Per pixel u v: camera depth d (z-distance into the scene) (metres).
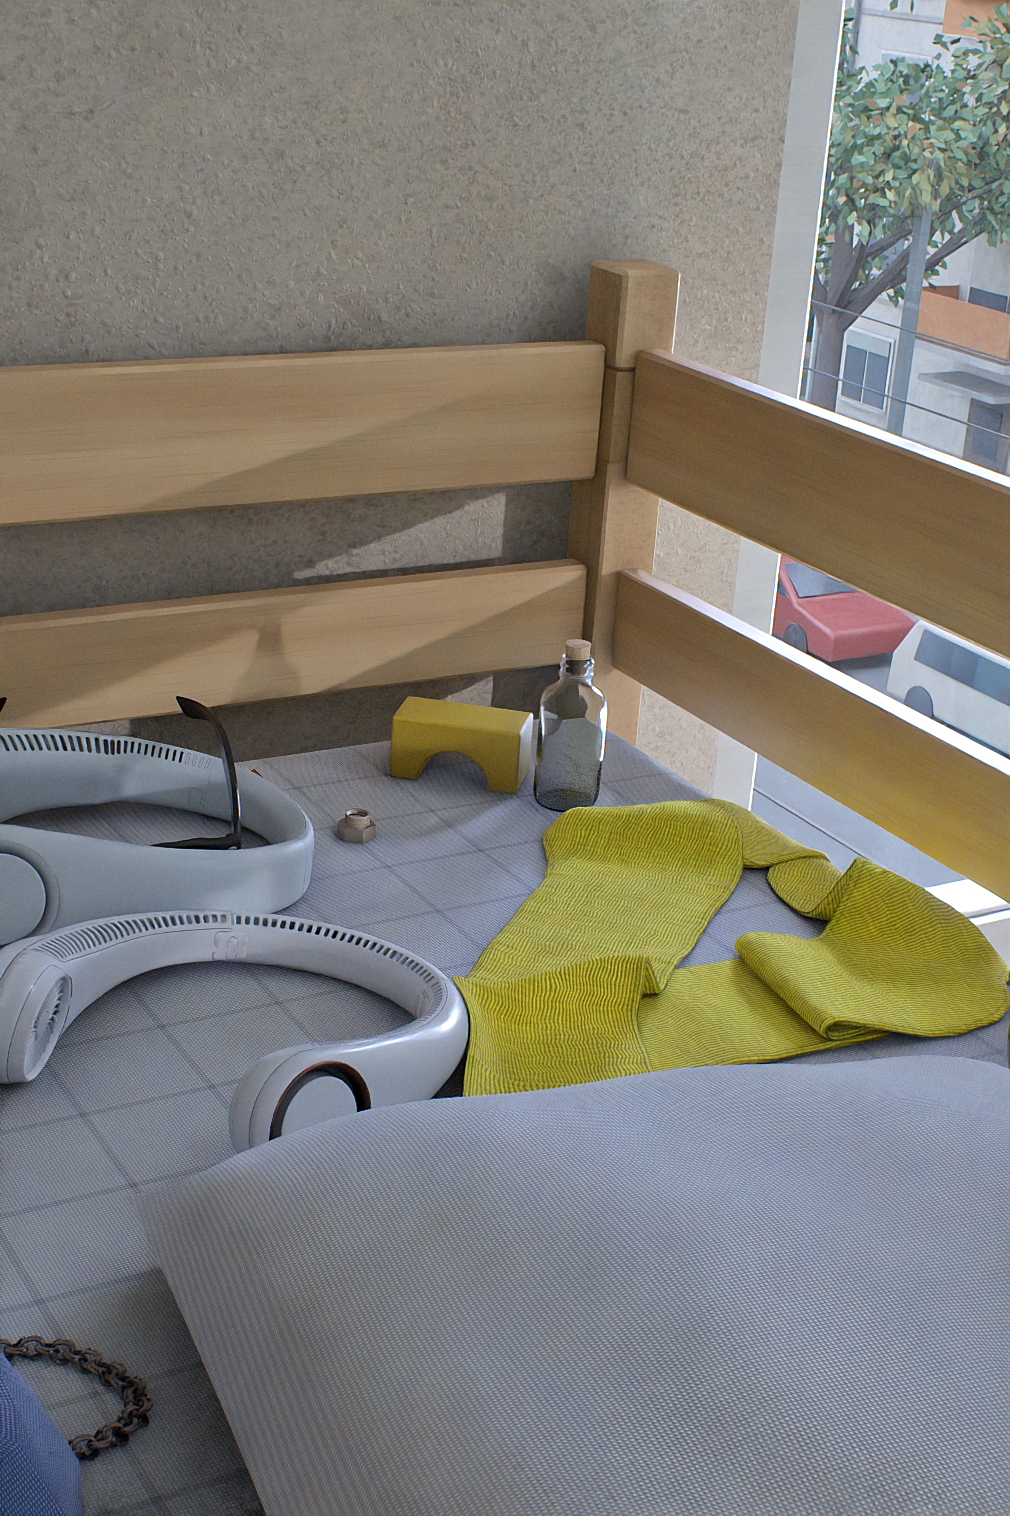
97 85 1.245
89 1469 0.735
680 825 1.235
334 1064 0.888
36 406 1.238
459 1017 0.979
